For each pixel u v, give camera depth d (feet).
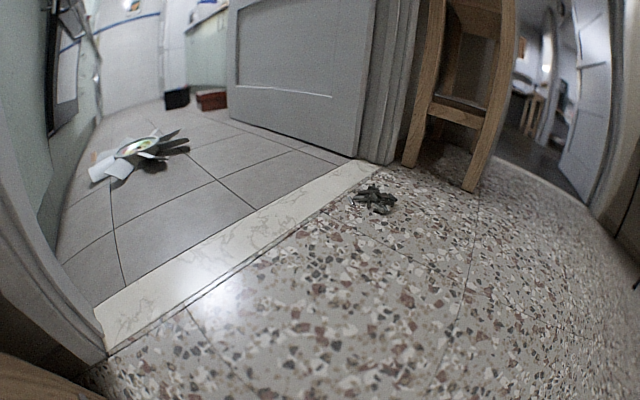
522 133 8.771
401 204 1.723
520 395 0.376
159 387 0.414
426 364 0.685
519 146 5.012
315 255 1.204
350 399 0.570
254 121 3.249
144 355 0.512
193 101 5.891
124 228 1.118
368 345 0.776
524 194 2.164
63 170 1.208
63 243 0.719
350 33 1.755
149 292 0.800
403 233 1.421
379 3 1.554
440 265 1.184
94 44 1.936
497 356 0.643
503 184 2.331
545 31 5.035
